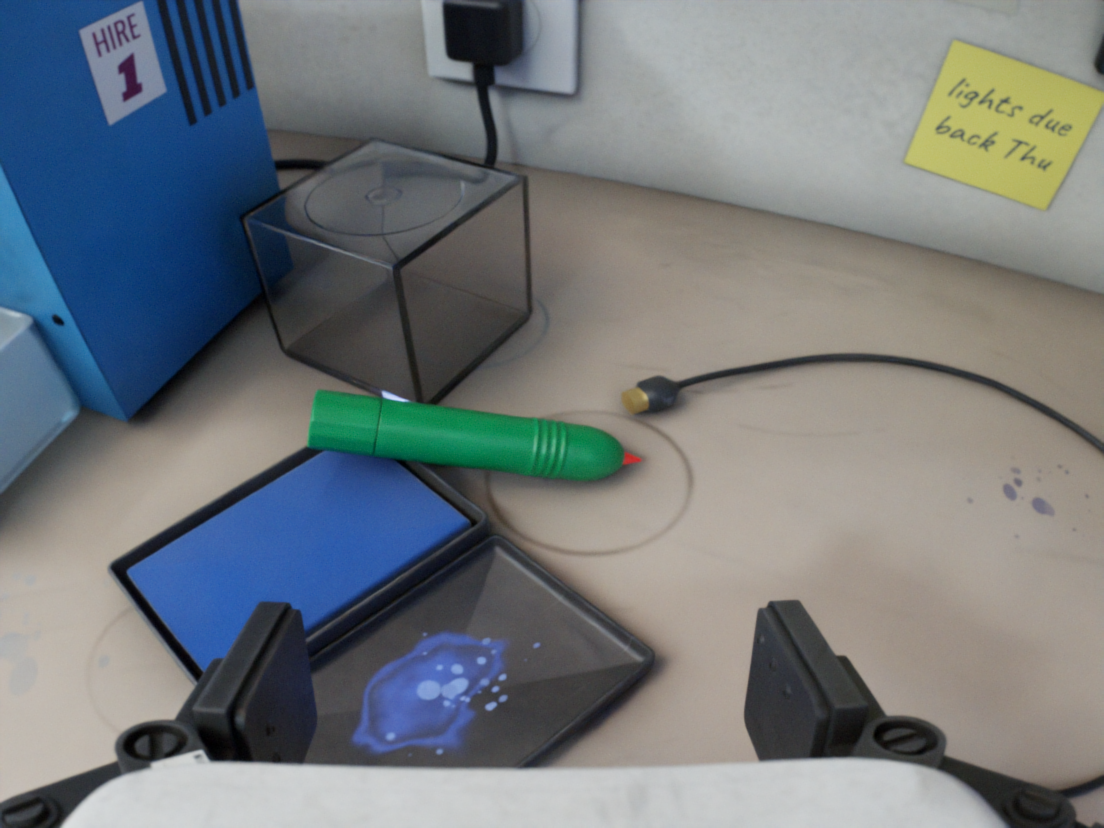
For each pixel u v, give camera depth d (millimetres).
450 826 76
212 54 296
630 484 312
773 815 78
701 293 395
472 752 234
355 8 436
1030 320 385
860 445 326
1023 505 302
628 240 426
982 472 315
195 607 256
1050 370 358
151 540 272
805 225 440
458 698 247
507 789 82
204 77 298
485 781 84
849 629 267
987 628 264
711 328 376
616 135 446
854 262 416
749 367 350
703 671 257
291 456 301
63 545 287
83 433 329
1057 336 376
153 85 275
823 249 423
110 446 324
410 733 238
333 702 245
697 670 257
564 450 296
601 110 437
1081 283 403
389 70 462
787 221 442
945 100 361
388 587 261
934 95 362
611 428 332
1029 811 96
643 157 450
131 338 311
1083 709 239
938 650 259
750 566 286
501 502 306
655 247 422
